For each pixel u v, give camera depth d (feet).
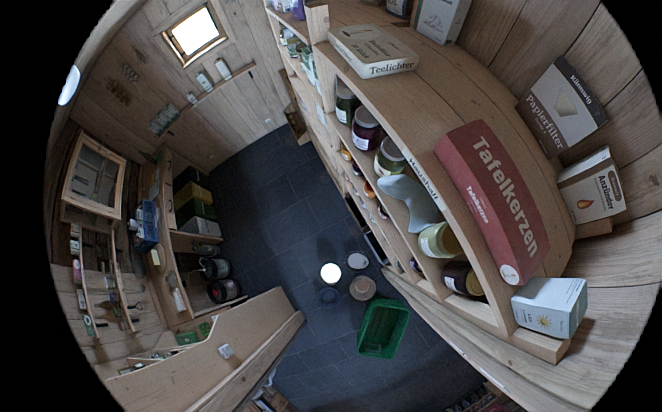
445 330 1.338
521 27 0.502
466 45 1.071
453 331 1.138
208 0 1.290
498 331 0.675
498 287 0.624
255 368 1.945
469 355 0.934
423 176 0.786
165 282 2.620
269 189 6.377
